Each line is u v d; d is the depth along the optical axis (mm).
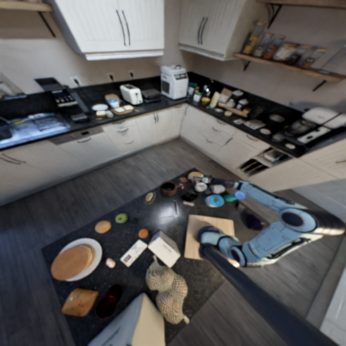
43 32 828
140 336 321
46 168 1302
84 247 531
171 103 1499
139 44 961
